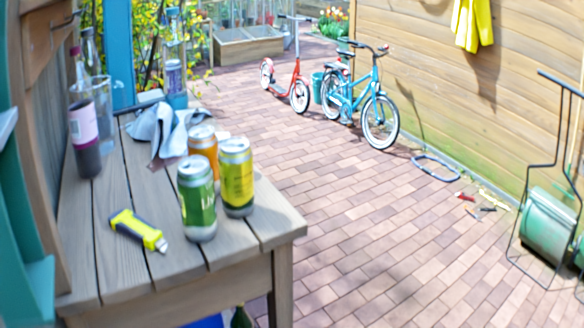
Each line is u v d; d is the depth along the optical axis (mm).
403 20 3031
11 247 194
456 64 2616
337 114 3469
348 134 3313
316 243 2056
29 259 279
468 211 2252
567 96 1733
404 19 3017
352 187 2559
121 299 499
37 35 386
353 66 3775
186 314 615
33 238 278
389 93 3382
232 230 645
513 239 1977
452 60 2645
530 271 1702
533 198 1799
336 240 2078
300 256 1961
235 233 638
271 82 4210
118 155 878
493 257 1863
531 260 1781
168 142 902
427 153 3020
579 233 1719
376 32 3373
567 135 1328
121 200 704
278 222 669
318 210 2329
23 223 267
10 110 227
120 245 584
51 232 419
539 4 1791
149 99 1180
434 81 2861
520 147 2190
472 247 1960
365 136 3118
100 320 514
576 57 1594
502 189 2393
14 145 244
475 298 1614
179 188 572
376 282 1784
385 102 2951
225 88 4435
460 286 1704
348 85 3314
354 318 1589
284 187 2553
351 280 1803
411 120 3188
